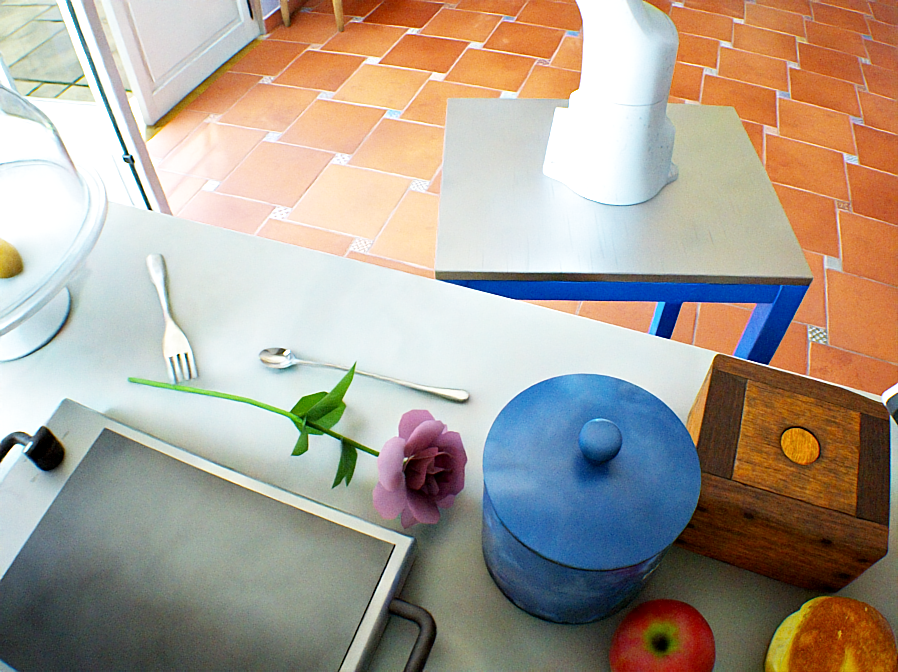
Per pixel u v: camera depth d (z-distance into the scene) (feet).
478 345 1.982
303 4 10.302
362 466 1.731
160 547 1.465
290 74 8.735
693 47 9.021
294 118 7.977
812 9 10.162
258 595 1.392
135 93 7.691
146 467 1.606
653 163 2.702
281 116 8.024
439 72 8.580
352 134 7.676
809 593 1.442
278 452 1.764
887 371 5.214
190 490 1.563
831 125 7.704
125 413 1.855
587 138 2.660
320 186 7.047
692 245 2.606
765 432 1.444
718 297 2.601
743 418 1.471
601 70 2.409
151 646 1.310
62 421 1.707
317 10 10.141
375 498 1.491
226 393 1.895
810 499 1.327
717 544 1.457
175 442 1.789
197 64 8.495
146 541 1.474
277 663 1.293
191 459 1.628
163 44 7.784
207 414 1.849
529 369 1.919
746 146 3.056
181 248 2.312
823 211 6.598
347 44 9.250
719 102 8.012
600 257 2.574
